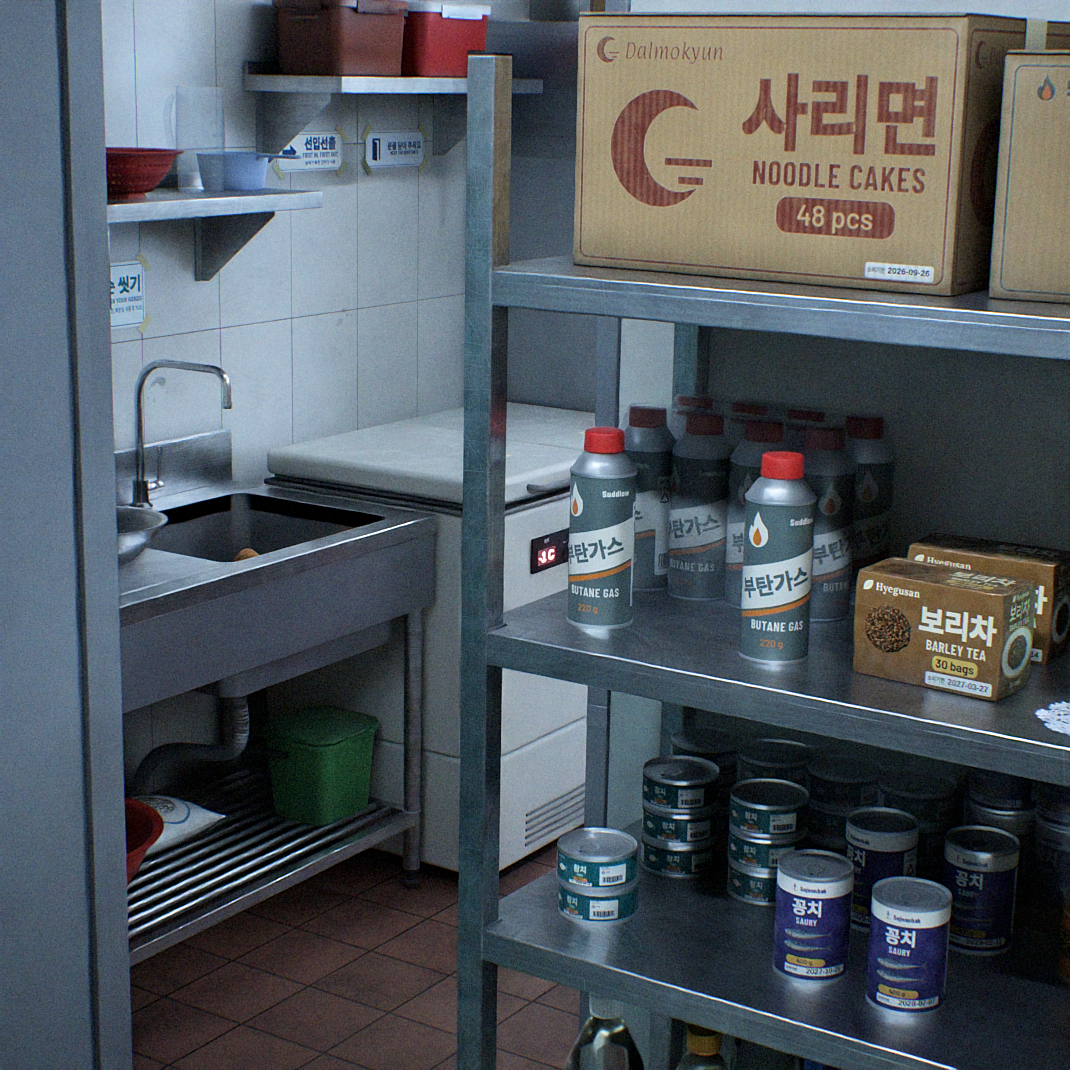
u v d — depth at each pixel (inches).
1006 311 65.57
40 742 117.49
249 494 177.15
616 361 94.79
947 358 86.06
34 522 114.64
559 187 201.90
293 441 189.98
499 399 77.46
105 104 163.80
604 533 78.81
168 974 159.15
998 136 70.64
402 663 176.23
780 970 78.20
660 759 89.46
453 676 173.37
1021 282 68.45
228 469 181.47
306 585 156.80
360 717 175.21
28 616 115.32
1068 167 66.96
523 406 205.78
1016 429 84.95
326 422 193.75
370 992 156.75
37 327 112.70
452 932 167.89
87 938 125.50
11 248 110.41
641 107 75.01
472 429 77.60
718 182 73.72
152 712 178.82
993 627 70.89
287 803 172.63
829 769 88.32
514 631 79.17
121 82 164.95
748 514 74.95
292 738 170.04
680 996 77.17
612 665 76.11
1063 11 80.71
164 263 172.11
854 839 82.07
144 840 155.74
